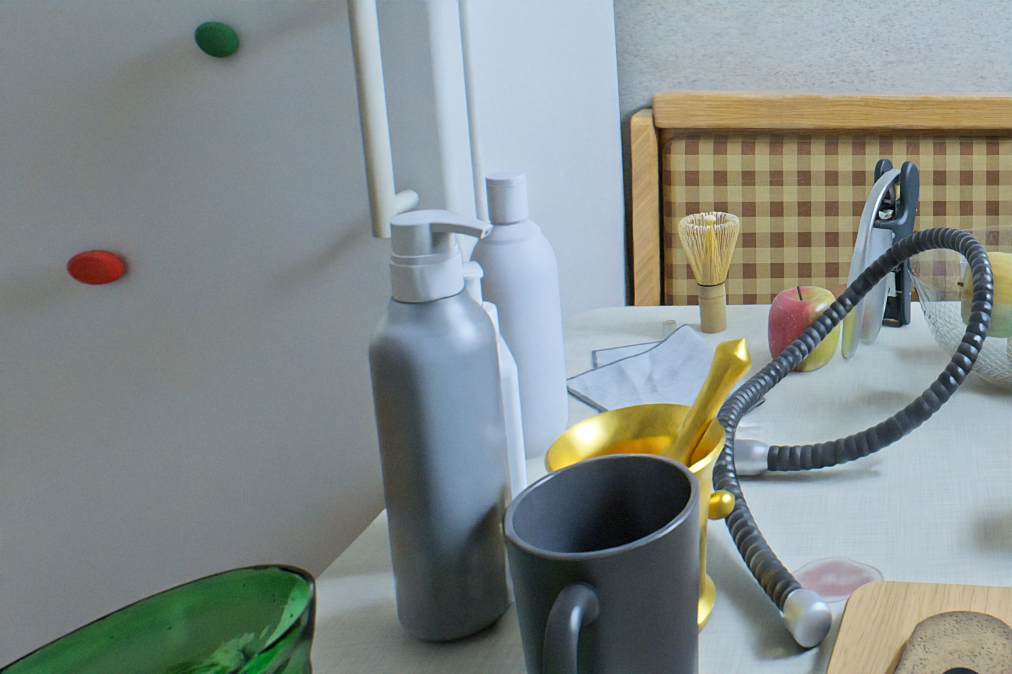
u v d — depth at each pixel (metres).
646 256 1.495
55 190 0.904
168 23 0.882
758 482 0.710
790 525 0.657
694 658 0.461
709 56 1.545
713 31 1.538
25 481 0.953
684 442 0.553
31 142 0.895
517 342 0.705
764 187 1.535
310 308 0.943
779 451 0.712
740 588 0.591
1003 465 0.739
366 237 0.934
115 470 0.958
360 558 0.610
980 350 0.741
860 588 0.566
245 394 0.954
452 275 0.516
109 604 0.983
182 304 0.932
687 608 0.447
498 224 0.704
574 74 1.278
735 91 1.529
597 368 0.890
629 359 0.910
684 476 0.472
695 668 0.464
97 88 0.889
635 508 0.489
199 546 0.980
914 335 0.986
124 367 0.939
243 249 0.926
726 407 0.727
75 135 0.896
